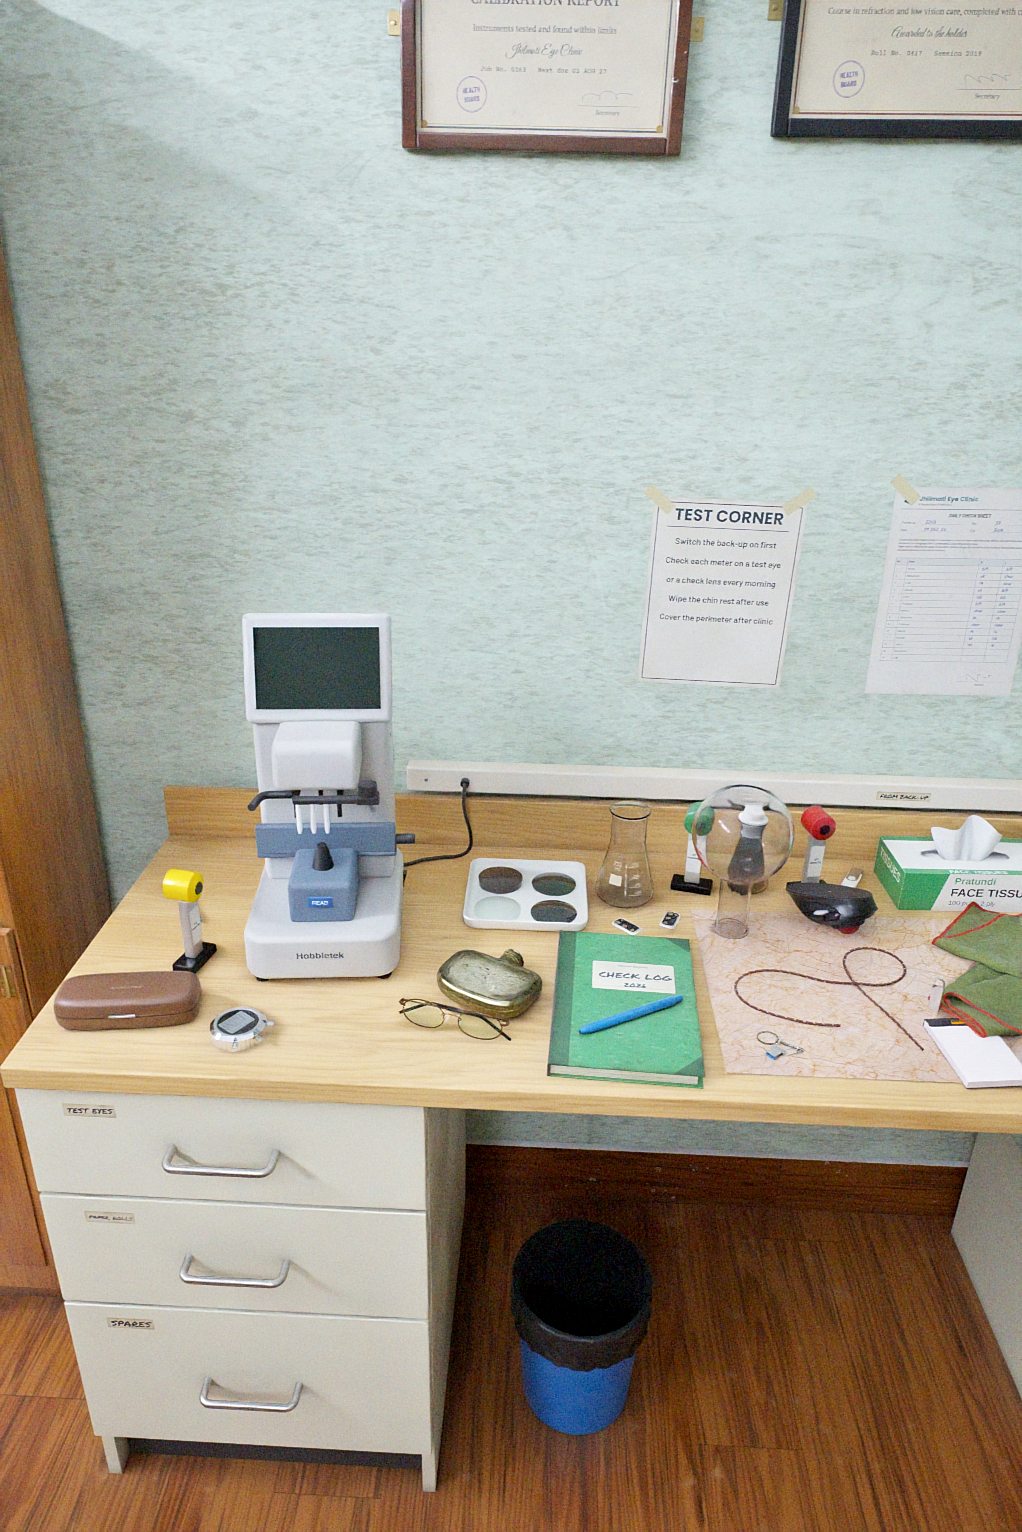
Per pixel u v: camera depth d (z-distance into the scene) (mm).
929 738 1533
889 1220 1893
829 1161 1861
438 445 1391
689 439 1373
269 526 1447
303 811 1323
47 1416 1536
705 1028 1205
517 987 1223
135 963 1304
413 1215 1203
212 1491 1443
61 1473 1462
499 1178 1915
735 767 1566
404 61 1198
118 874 1696
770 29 1184
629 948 1321
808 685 1507
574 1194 1923
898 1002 1253
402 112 1219
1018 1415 1562
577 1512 1426
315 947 1244
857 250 1272
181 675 1546
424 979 1283
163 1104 1150
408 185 1266
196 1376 1340
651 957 1303
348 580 1474
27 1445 1497
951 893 1439
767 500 1401
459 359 1345
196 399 1381
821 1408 1567
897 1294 1751
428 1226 1230
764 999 1254
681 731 1546
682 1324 1692
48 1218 1233
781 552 1429
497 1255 1809
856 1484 1466
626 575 1453
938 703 1510
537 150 1229
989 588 1436
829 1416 1555
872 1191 1886
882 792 1535
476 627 1494
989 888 1435
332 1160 1173
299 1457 1477
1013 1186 1635
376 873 1367
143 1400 1365
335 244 1296
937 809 1580
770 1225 1878
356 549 1455
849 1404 1573
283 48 1213
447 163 1254
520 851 1588
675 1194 1911
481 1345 1652
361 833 1323
